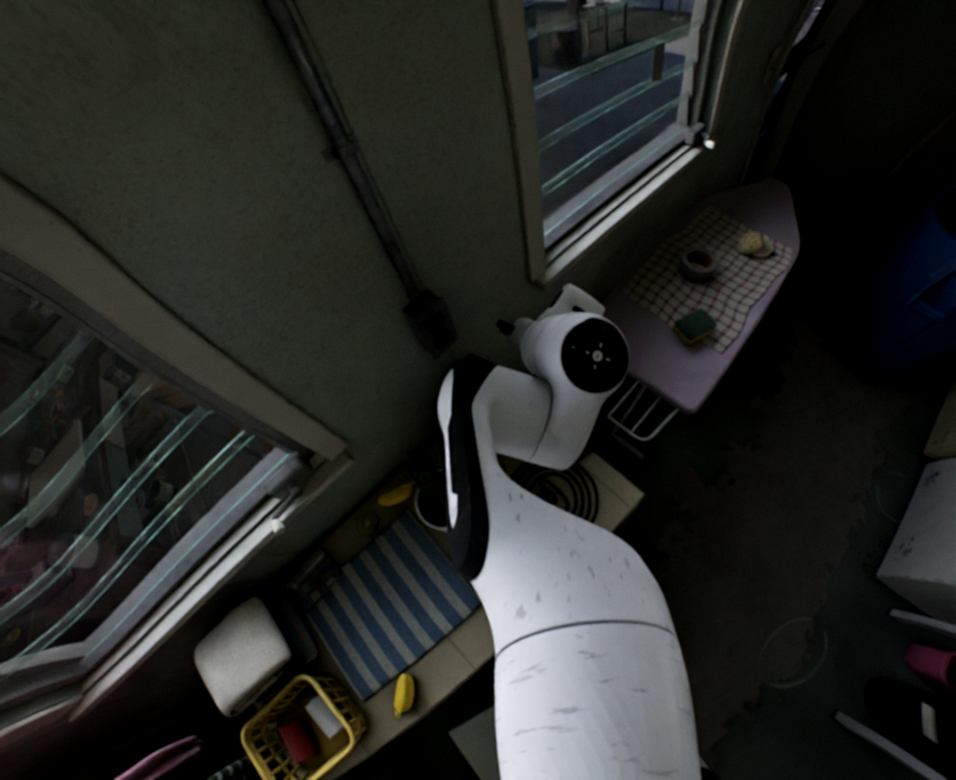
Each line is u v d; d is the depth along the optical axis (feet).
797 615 3.768
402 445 2.725
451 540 0.821
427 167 1.440
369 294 1.665
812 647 3.517
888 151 4.750
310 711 1.945
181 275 1.041
